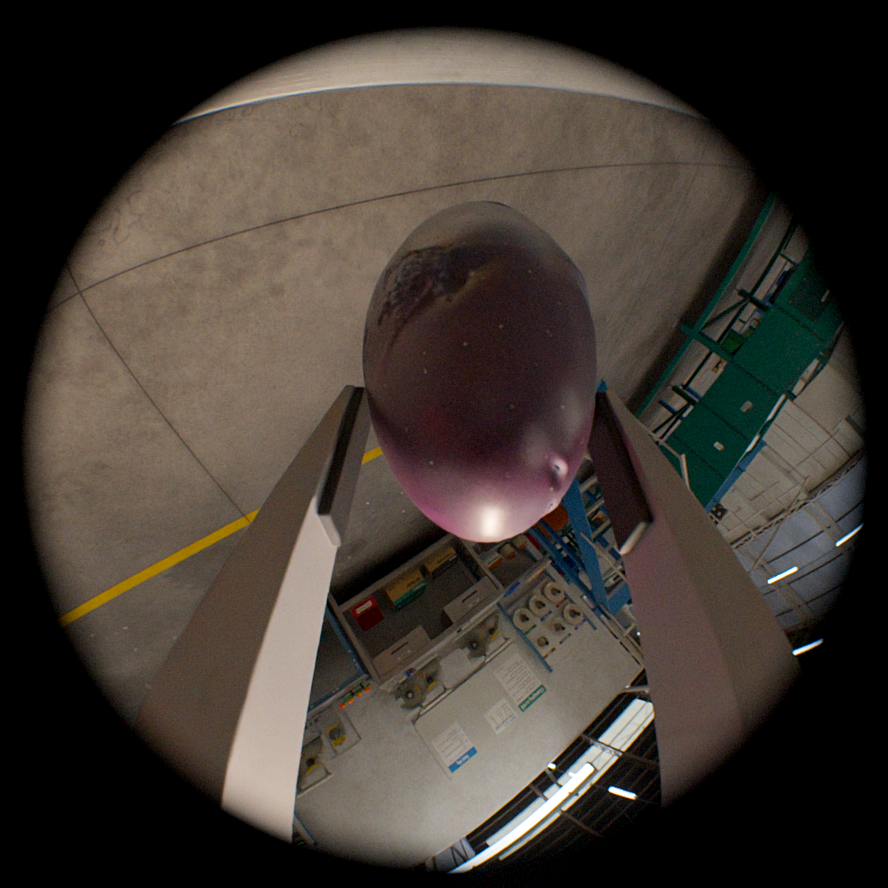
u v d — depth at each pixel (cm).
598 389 362.8
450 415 5.2
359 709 297.9
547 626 344.9
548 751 285.8
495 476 5.2
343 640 281.4
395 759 277.3
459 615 295.1
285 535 5.0
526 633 340.2
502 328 5.5
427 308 6.0
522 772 275.7
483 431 5.1
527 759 281.8
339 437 6.8
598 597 405.9
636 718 2201.2
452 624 298.5
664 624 5.1
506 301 5.6
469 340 5.4
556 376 5.5
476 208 7.3
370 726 290.8
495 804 260.5
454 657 328.3
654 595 5.4
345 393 7.5
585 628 345.1
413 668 284.1
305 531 5.2
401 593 315.9
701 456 417.8
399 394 5.9
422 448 5.6
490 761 280.1
